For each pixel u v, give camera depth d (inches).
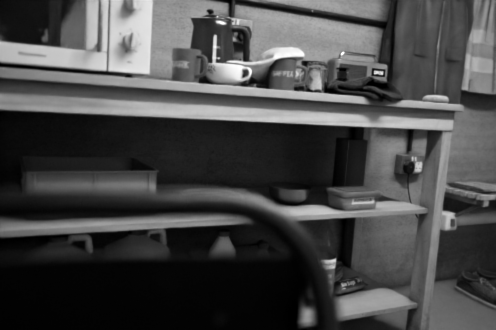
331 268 66.91
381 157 89.28
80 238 56.48
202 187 74.44
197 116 51.58
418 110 65.22
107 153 67.48
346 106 59.92
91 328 13.95
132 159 64.54
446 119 67.73
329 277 14.67
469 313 84.87
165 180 71.70
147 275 14.13
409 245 95.46
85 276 13.71
